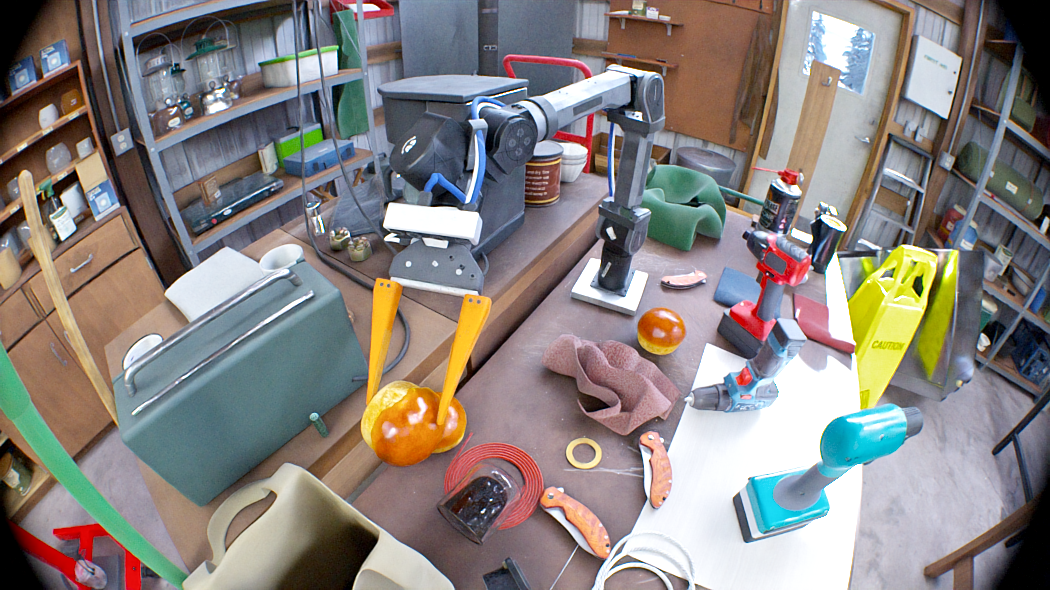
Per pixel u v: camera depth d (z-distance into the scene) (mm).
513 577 347
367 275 688
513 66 2984
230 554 203
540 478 498
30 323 700
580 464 515
